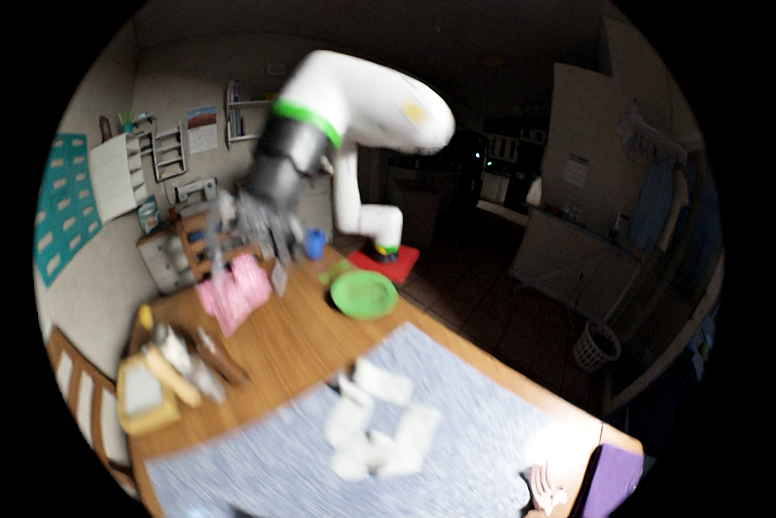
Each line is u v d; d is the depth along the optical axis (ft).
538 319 4.611
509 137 14.170
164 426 0.462
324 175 6.375
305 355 1.311
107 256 1.304
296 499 0.437
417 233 6.774
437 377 1.202
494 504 0.365
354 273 2.144
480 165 12.459
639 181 2.018
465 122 13.456
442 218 11.570
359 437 0.834
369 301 1.840
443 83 8.981
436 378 1.195
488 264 7.224
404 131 0.714
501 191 16.170
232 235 0.604
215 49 2.427
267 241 0.744
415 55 6.104
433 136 0.723
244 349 1.251
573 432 0.581
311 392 1.066
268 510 0.323
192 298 1.591
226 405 0.828
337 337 1.489
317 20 3.253
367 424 0.911
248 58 3.390
